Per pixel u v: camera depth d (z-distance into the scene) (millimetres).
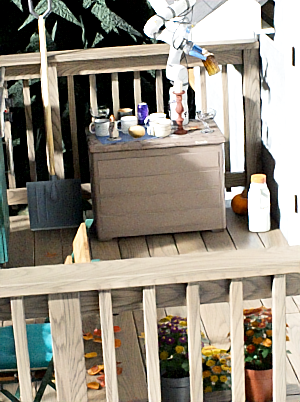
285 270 3303
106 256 6061
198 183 6213
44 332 3970
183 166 6175
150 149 6132
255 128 6646
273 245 6090
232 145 7832
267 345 3532
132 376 4738
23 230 6510
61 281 3245
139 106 6400
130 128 6160
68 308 3293
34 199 6450
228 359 3797
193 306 3321
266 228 6284
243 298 3367
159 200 6220
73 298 3285
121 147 6098
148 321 3322
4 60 6359
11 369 3759
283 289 3334
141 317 5299
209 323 5199
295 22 5600
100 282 3257
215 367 3769
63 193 6443
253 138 6663
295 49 5658
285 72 5814
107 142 6142
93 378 4736
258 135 6661
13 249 6227
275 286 3328
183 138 6148
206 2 6816
